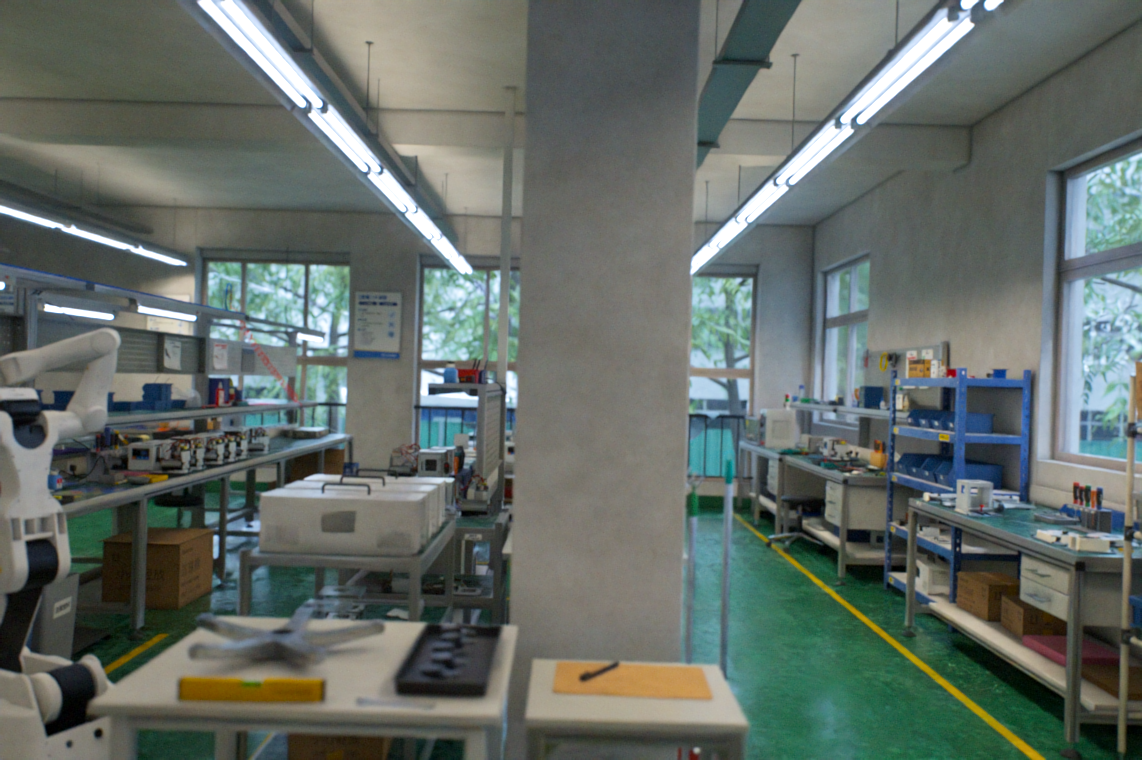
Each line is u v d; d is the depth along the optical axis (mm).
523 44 5194
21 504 2983
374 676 2120
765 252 10663
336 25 4996
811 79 5633
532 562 2696
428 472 5189
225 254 10833
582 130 2692
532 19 2692
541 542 2696
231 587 6132
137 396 10690
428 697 1992
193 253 10684
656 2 2691
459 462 4501
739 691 4351
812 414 10516
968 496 4828
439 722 1897
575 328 2694
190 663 2173
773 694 4324
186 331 10681
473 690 1998
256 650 2172
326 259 10829
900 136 6513
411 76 5806
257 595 5934
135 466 5401
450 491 4155
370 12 4802
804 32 4894
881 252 8336
